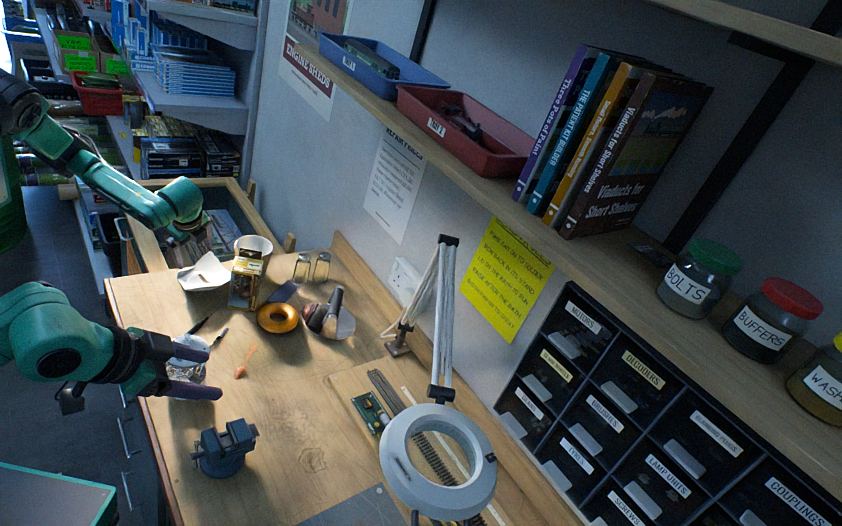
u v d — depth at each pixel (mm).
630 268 680
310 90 1639
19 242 2418
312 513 919
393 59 1180
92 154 1027
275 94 1860
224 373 1116
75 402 598
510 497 1066
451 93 1019
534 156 717
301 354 1226
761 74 658
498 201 738
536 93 942
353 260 1532
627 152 640
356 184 1493
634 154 654
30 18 4077
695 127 730
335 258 1598
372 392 1155
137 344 603
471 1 1039
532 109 954
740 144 676
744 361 566
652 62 766
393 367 1255
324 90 1566
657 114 624
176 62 1842
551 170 698
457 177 786
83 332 541
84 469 1669
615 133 616
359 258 1513
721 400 517
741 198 695
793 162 643
